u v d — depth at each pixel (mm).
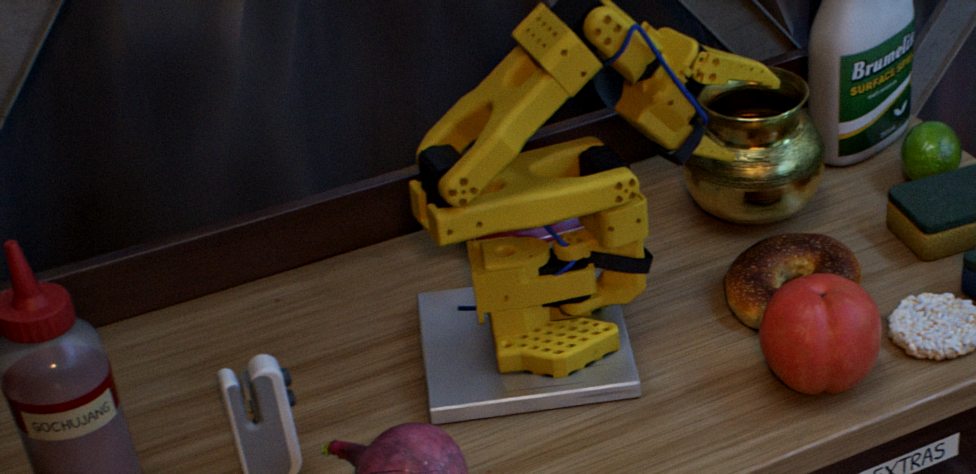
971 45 2184
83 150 2908
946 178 1394
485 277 1221
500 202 1168
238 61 1742
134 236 3029
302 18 1751
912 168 1423
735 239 1398
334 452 1152
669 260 1378
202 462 1207
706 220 1421
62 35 2795
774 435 1208
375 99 1835
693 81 1200
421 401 1251
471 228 1167
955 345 1260
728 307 1327
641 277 1263
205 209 1809
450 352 1270
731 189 1362
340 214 1379
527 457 1199
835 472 1235
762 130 1350
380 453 1101
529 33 1147
